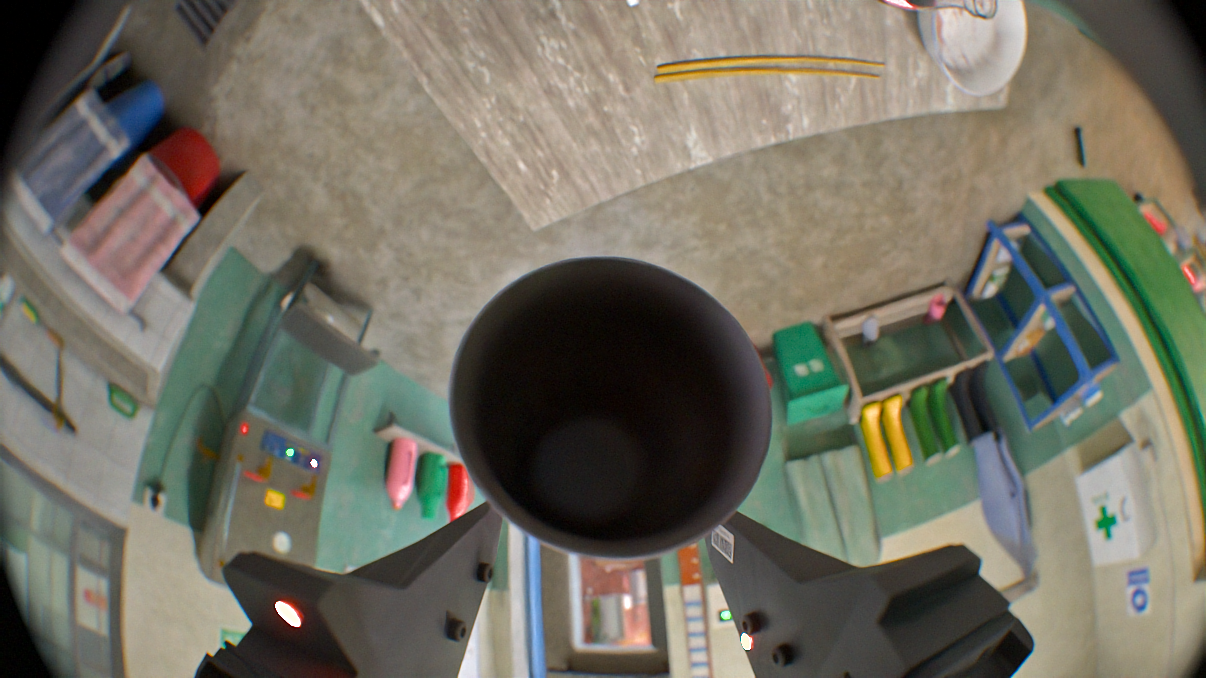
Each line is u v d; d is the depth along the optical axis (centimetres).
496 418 12.0
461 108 28.5
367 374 171.7
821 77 27.1
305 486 96.6
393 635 5.0
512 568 212.2
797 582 6.3
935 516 133.3
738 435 9.9
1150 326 44.0
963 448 140.6
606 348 14.4
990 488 121.0
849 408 170.8
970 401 138.8
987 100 24.0
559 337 13.0
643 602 815.8
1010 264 132.9
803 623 5.9
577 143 33.5
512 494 11.4
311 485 93.7
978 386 138.3
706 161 36.0
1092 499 69.0
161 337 47.1
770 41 24.6
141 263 37.5
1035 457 114.8
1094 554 59.2
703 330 11.2
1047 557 87.3
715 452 11.3
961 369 136.8
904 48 22.4
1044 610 74.0
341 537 127.6
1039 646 65.0
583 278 10.9
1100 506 62.4
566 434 17.6
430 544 7.7
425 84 25.6
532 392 14.7
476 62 25.0
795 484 164.6
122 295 32.1
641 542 7.6
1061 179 87.5
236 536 65.0
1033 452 116.6
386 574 6.1
